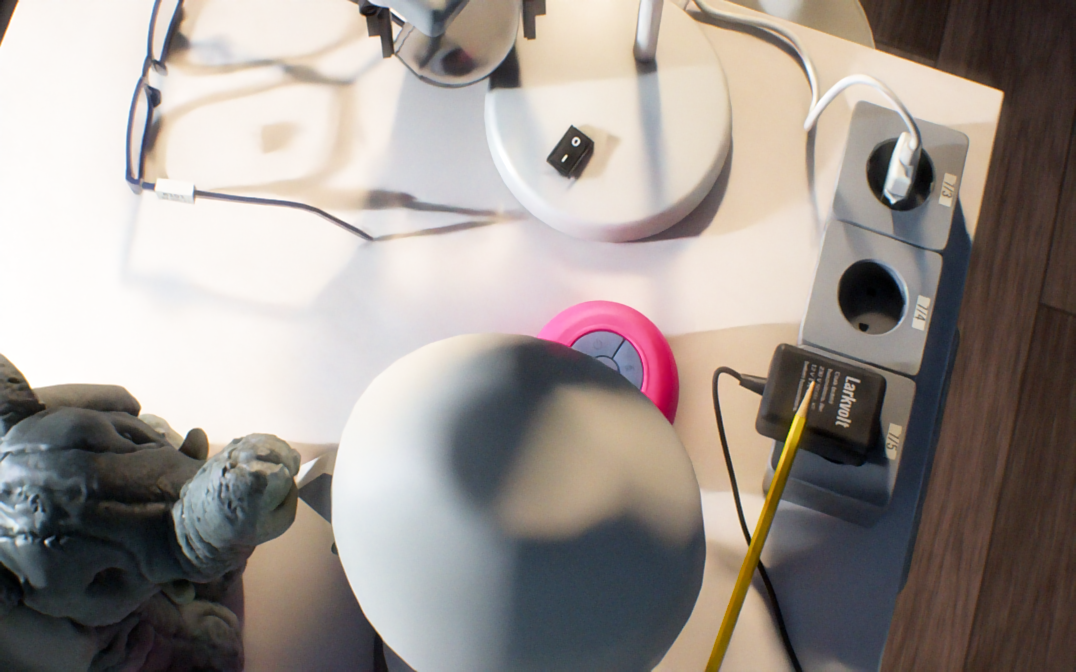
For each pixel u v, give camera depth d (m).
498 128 1.206
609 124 1.204
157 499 0.935
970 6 2.108
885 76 1.242
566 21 1.228
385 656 1.100
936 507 1.937
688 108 1.211
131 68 1.235
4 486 0.939
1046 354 1.988
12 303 1.186
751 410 1.173
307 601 1.134
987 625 1.902
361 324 1.186
